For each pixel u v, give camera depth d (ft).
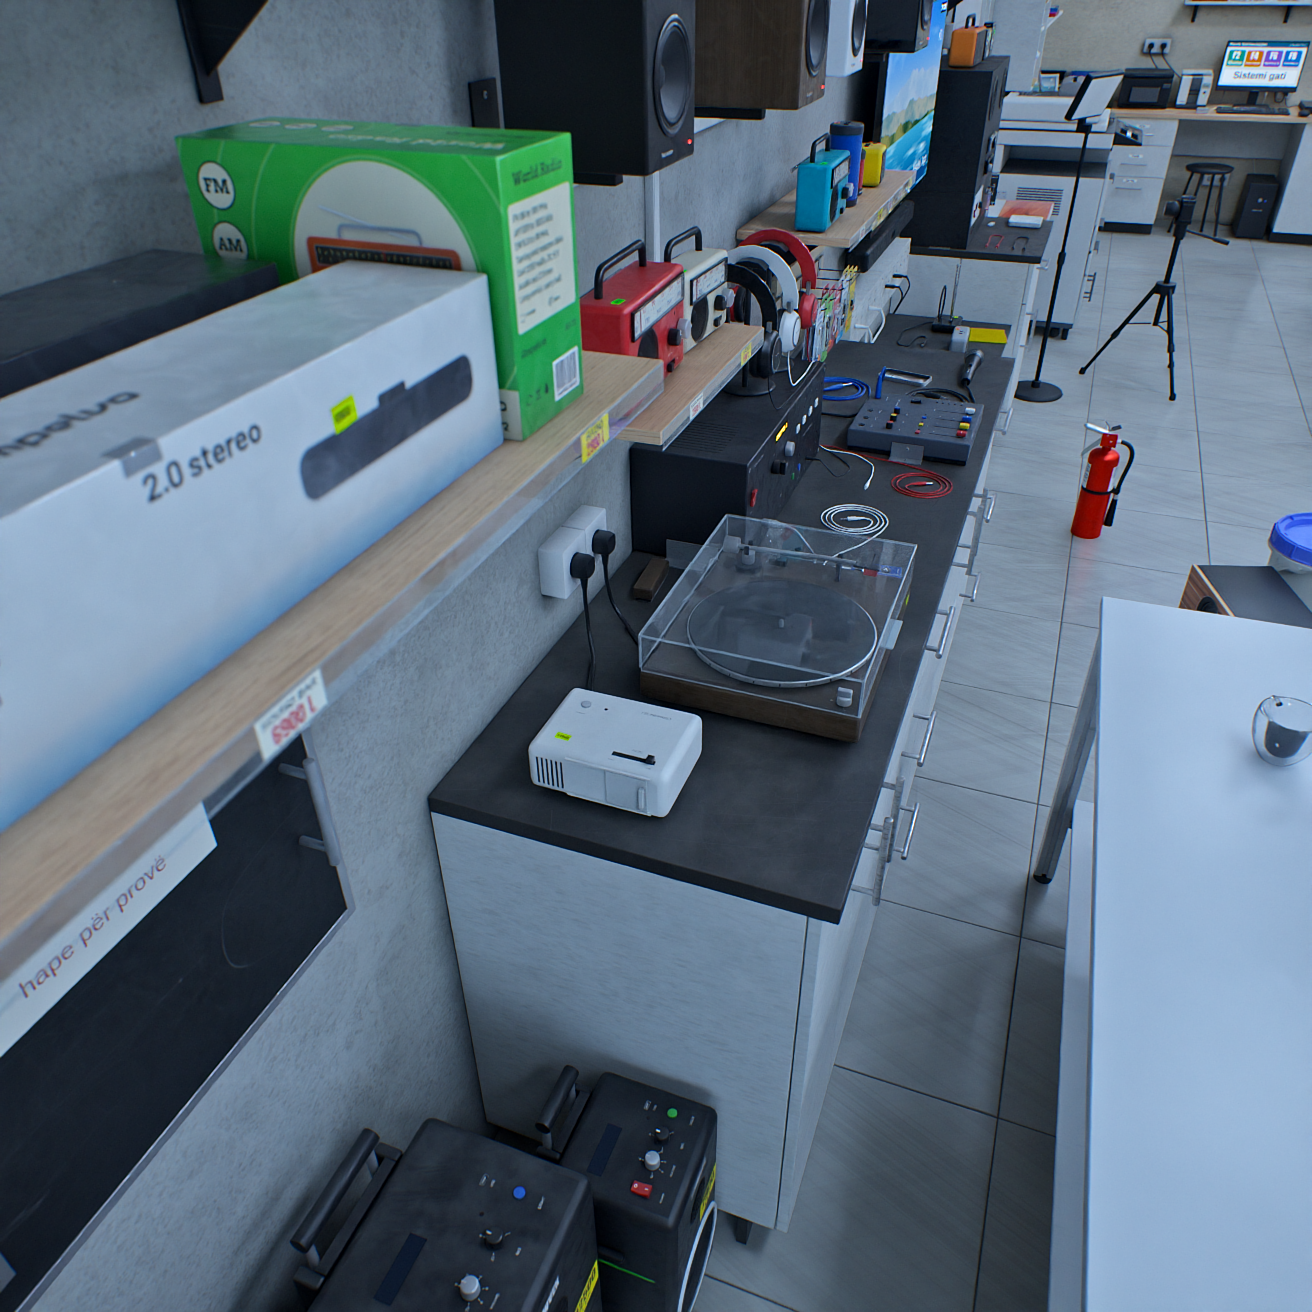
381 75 3.398
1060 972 7.209
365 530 2.048
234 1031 3.488
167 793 1.481
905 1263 5.645
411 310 2.051
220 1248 3.853
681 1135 4.799
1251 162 24.718
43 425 1.578
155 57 2.595
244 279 2.299
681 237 4.890
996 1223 5.814
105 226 2.556
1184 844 4.845
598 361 2.975
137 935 2.978
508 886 4.767
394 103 3.487
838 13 5.974
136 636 1.564
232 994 3.438
